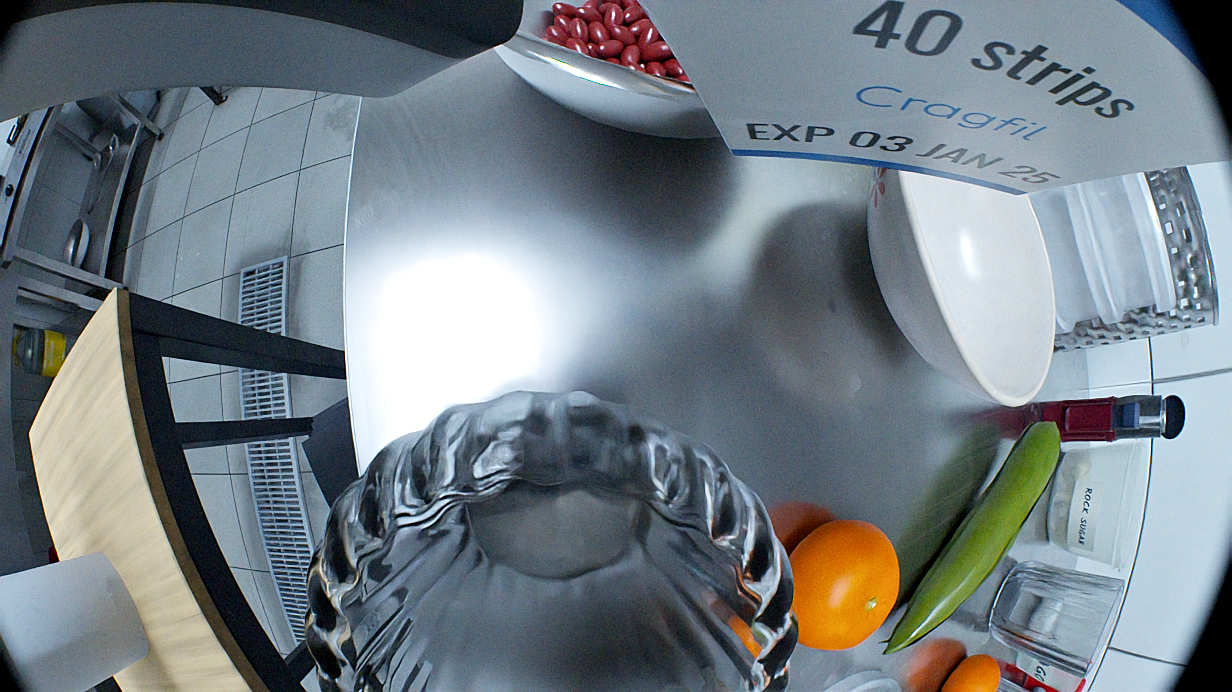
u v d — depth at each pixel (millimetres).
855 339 147
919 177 138
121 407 128
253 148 924
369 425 123
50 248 477
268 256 896
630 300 138
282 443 896
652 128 109
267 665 146
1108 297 105
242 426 499
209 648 117
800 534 135
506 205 138
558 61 76
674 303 140
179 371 812
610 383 134
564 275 137
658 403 135
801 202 153
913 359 151
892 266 106
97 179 650
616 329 137
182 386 809
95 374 125
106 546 108
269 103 949
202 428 399
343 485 628
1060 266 143
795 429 139
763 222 149
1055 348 175
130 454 126
